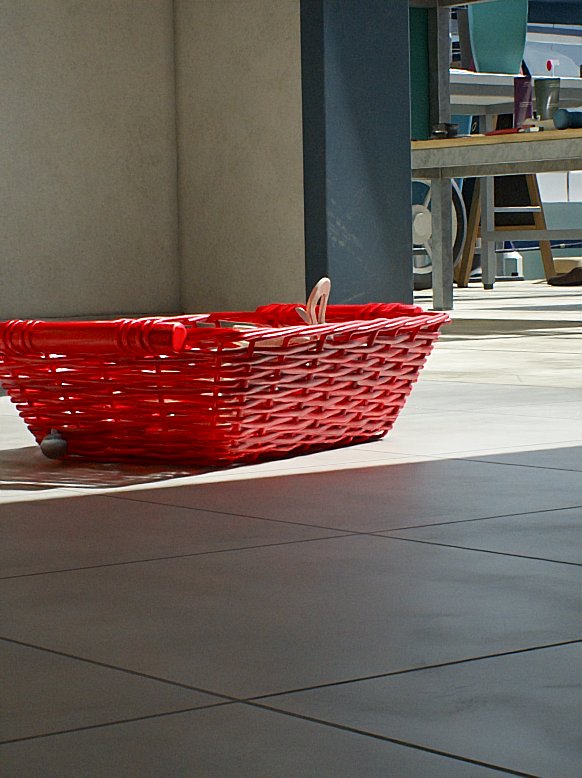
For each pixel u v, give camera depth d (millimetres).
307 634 935
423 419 2085
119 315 3037
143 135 3064
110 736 746
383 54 2873
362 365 1764
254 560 1161
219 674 851
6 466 1706
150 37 3065
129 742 736
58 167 2981
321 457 1726
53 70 2970
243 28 2954
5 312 2939
